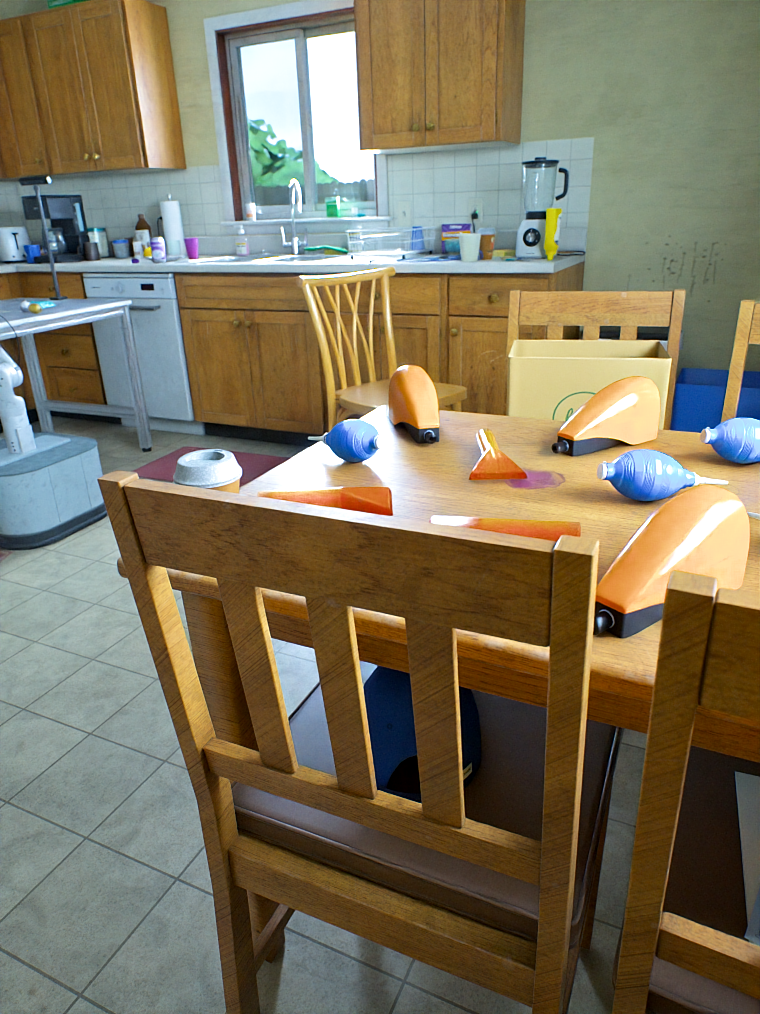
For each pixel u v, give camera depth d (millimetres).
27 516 2595
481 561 490
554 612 483
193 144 3893
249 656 660
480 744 910
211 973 1140
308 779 719
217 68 3668
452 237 3377
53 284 3894
